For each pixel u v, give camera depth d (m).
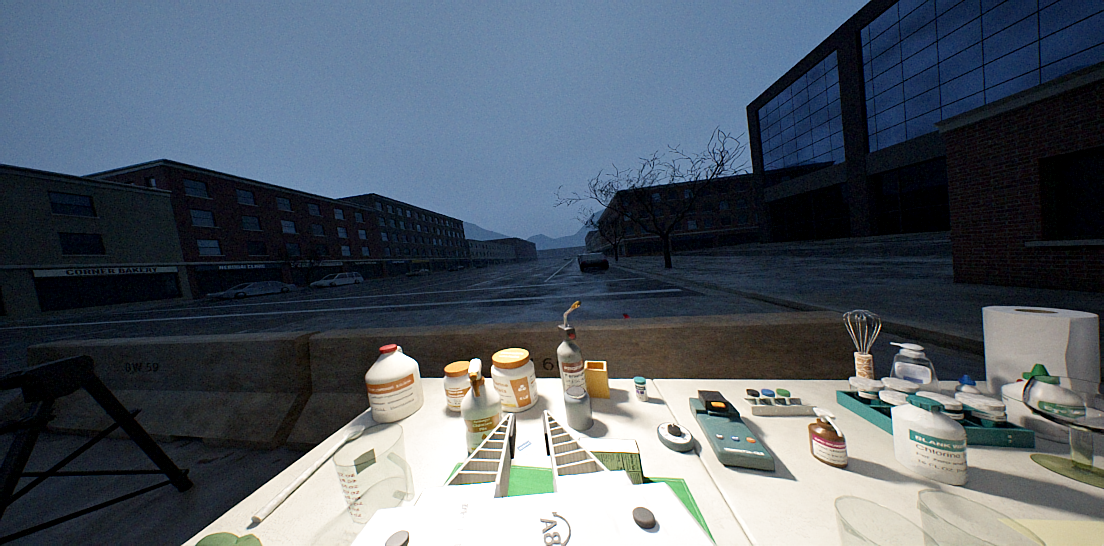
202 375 1.760
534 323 1.444
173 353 1.823
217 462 1.376
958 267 4.015
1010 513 0.355
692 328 1.183
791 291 4.468
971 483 0.401
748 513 0.385
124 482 1.289
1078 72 2.845
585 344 1.274
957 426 0.398
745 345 1.138
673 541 0.062
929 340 2.288
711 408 0.571
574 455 0.118
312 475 0.534
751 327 1.136
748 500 0.404
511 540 0.065
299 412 1.586
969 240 3.864
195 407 1.679
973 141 3.694
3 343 6.393
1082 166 3.010
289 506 0.465
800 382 0.719
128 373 1.907
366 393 1.511
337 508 0.453
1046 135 3.134
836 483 0.420
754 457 0.453
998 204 3.556
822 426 0.459
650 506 0.073
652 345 1.213
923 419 0.414
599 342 1.261
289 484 0.498
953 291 3.546
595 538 0.064
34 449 1.648
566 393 0.626
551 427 0.153
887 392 0.530
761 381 0.741
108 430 1.035
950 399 0.493
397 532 0.069
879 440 0.498
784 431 0.542
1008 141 3.405
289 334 1.720
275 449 1.442
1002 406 0.464
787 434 0.533
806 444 0.503
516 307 5.225
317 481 0.517
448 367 0.759
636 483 0.441
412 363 0.764
